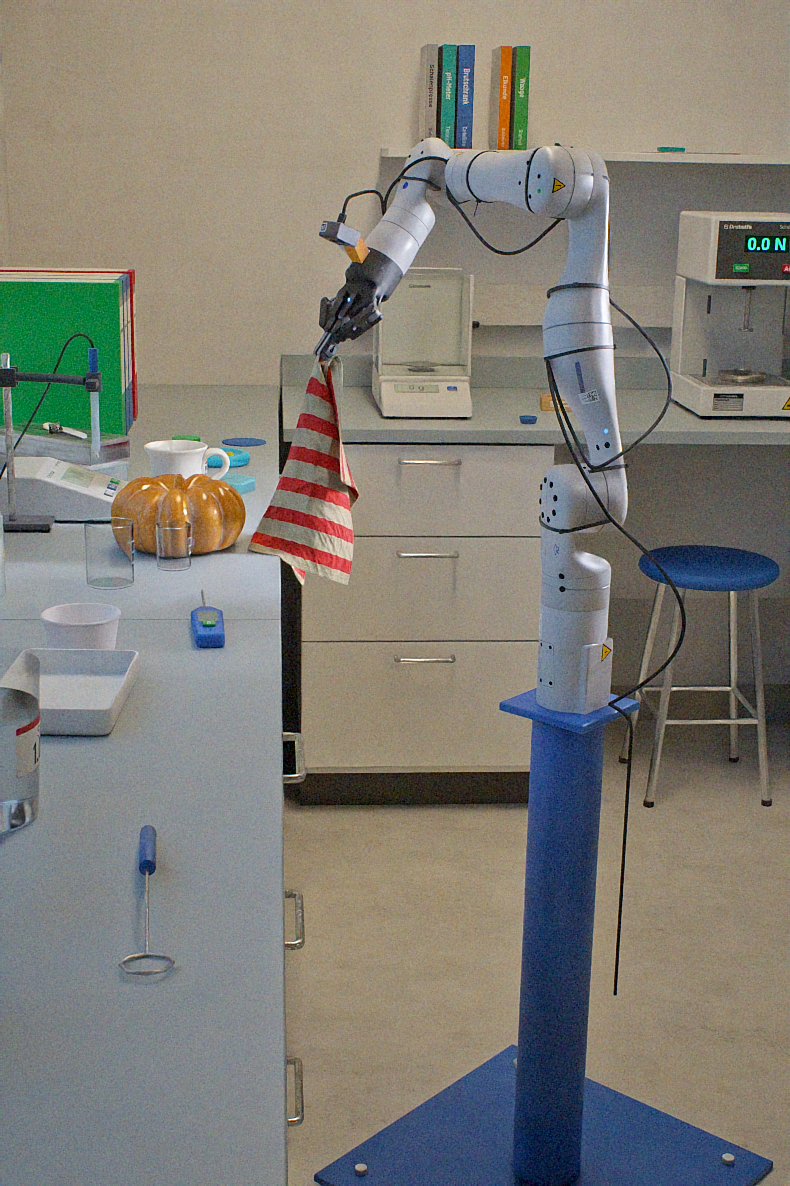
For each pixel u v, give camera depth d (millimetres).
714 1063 2717
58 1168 935
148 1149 954
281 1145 961
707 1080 2666
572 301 2102
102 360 3141
